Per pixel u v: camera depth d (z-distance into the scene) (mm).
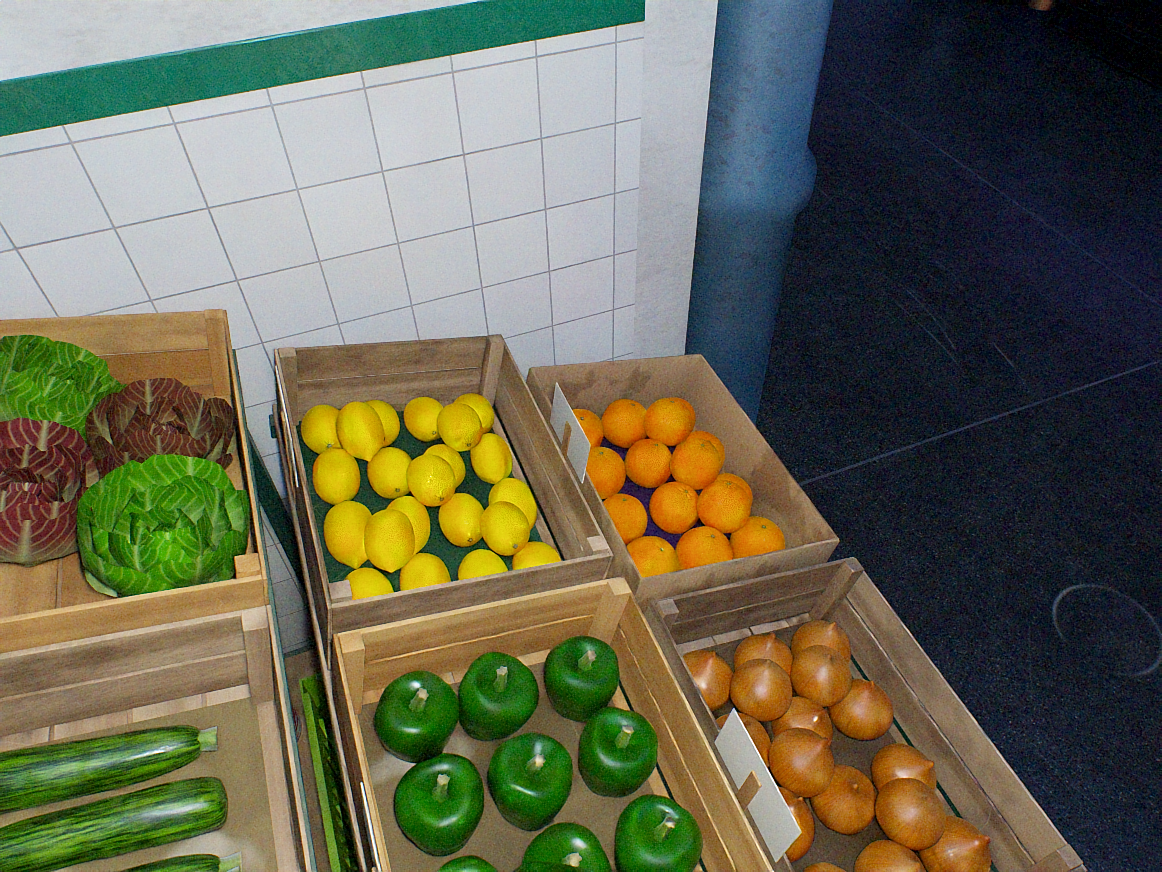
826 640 1003
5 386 809
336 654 733
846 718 952
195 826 622
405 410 1097
